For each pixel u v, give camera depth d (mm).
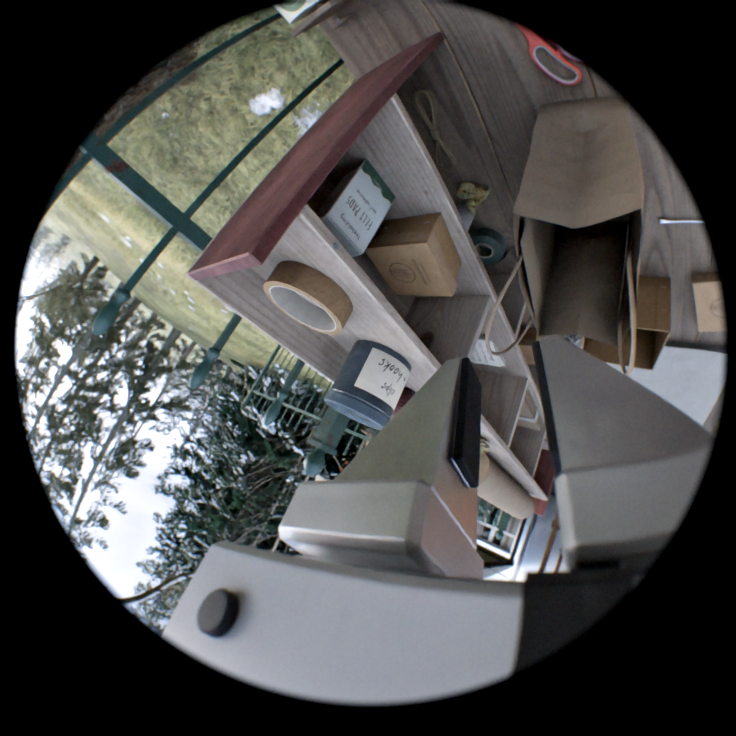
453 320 486
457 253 422
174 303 8423
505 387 671
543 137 313
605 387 50
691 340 547
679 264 435
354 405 344
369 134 320
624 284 376
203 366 581
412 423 67
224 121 1618
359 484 52
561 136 311
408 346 343
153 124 1893
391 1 304
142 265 491
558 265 442
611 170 242
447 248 398
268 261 309
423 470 54
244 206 310
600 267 393
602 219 224
